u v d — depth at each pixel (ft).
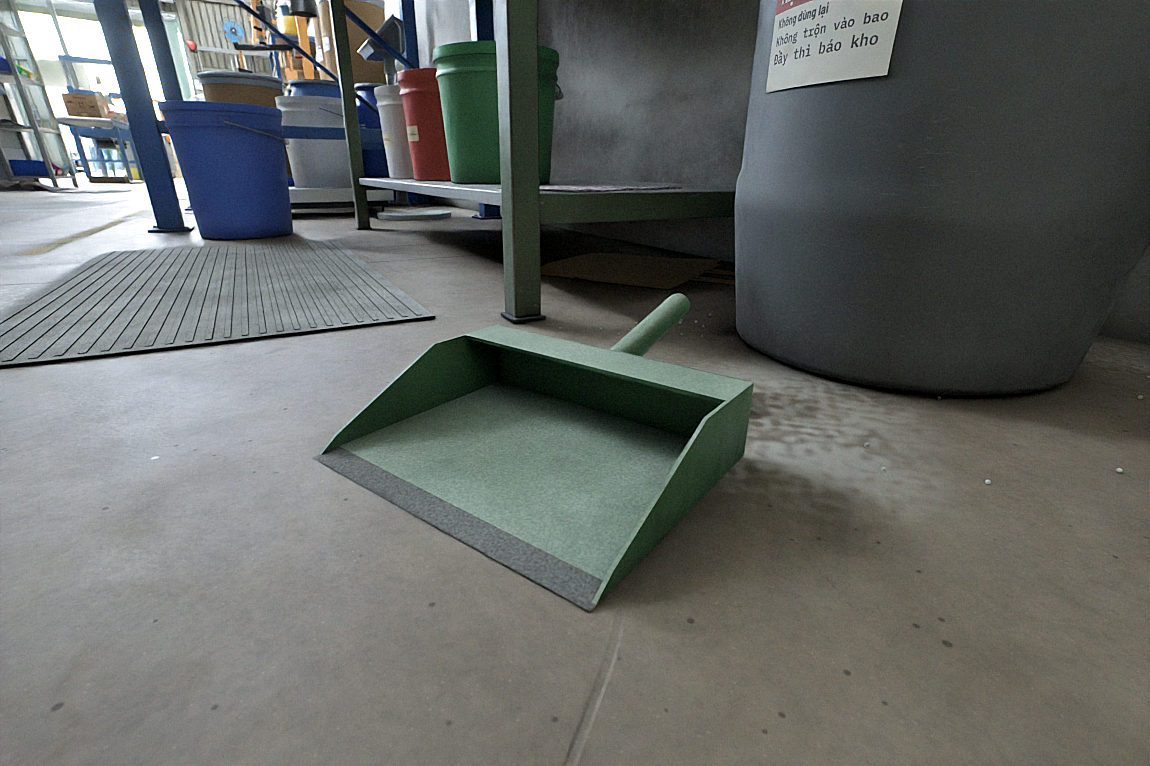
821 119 1.627
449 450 1.369
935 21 1.387
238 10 40.004
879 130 1.517
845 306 1.717
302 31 19.392
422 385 1.559
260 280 3.386
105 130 23.437
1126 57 1.321
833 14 1.536
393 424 1.505
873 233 1.590
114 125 21.288
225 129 5.024
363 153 10.645
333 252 4.495
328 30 10.603
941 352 1.642
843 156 1.598
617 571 0.929
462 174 3.812
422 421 1.524
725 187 3.518
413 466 1.294
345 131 6.032
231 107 4.978
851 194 1.595
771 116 1.805
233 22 40.081
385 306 2.759
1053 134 1.381
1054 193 1.415
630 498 1.174
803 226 1.734
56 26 24.981
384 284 3.254
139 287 3.141
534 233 2.429
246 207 5.325
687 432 1.436
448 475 1.257
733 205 2.907
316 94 9.847
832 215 1.648
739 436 1.302
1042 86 1.349
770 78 1.784
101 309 2.649
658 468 1.292
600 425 1.507
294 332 2.329
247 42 40.860
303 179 7.957
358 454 1.346
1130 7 1.284
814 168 1.674
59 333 2.263
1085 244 1.480
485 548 1.025
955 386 1.680
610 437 1.440
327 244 4.949
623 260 4.018
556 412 1.586
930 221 1.505
